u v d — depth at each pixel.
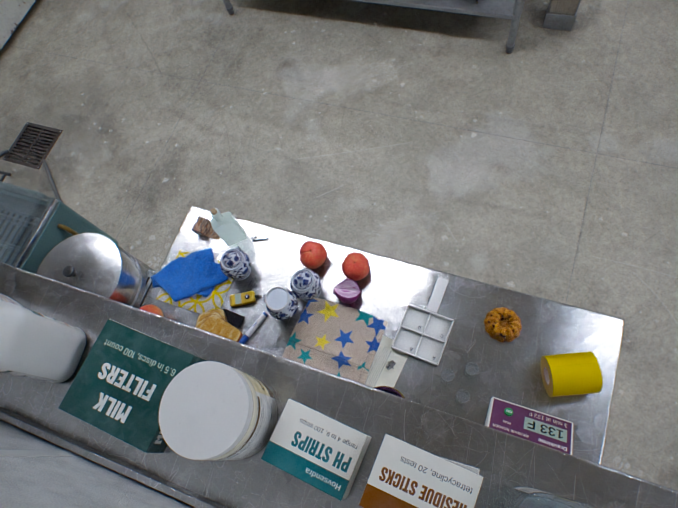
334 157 2.687
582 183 2.401
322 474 0.733
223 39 3.157
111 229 2.745
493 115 2.625
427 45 2.873
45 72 3.308
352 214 2.539
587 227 2.315
